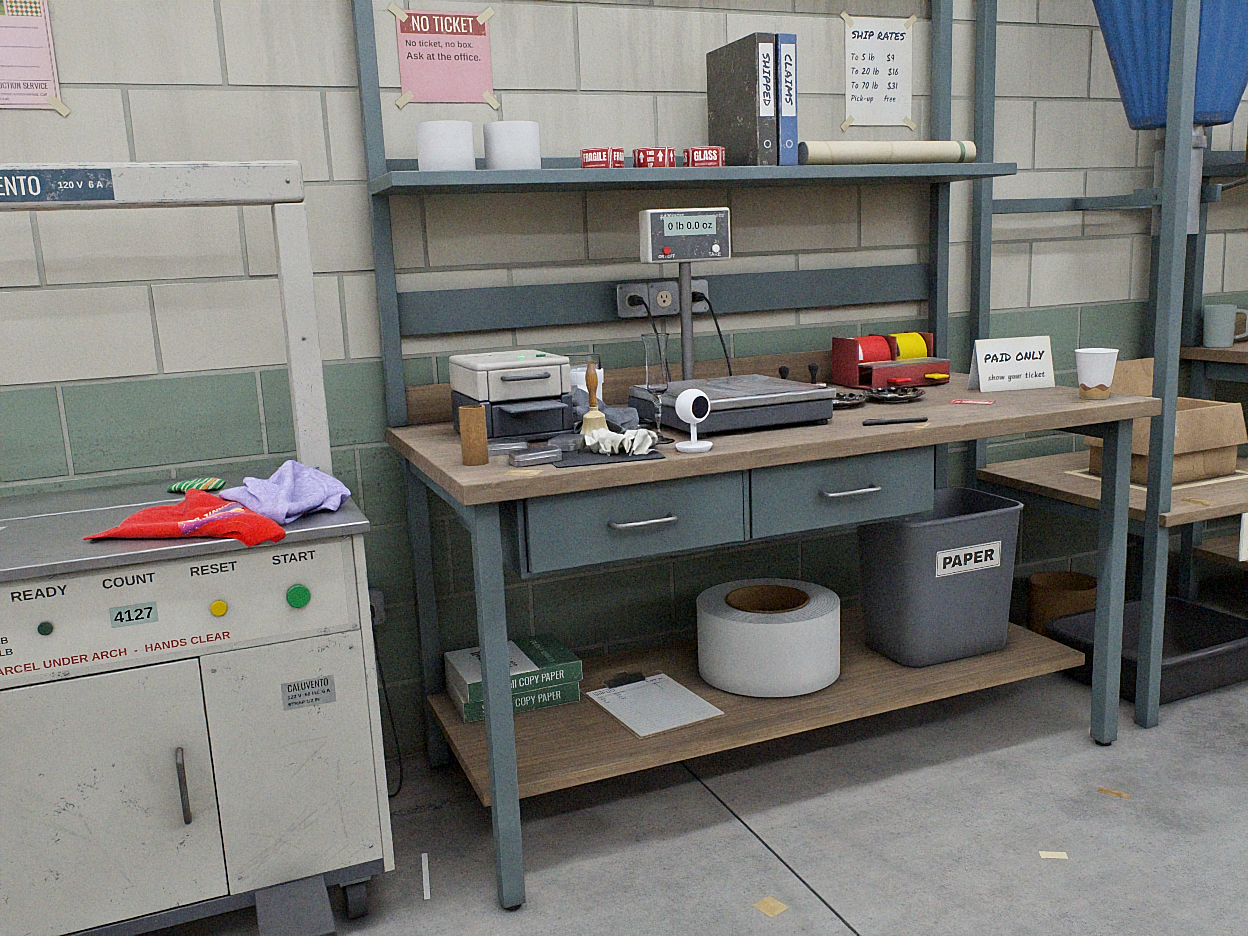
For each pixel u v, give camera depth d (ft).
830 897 6.744
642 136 8.794
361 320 8.183
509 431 7.130
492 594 6.330
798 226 9.483
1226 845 7.115
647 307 8.475
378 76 7.725
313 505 6.209
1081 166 10.573
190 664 5.898
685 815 7.800
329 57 7.786
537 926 6.585
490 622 6.355
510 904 6.721
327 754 6.279
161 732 5.900
